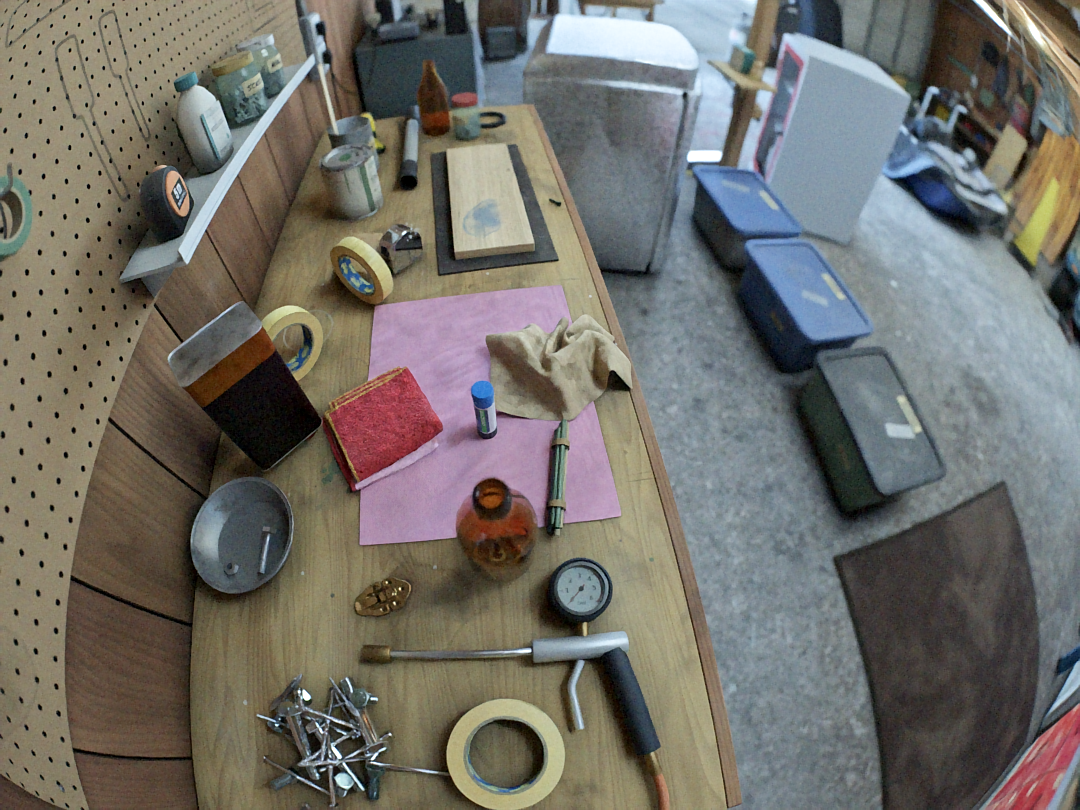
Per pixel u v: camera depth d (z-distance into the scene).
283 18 0.766
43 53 0.172
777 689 1.106
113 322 0.369
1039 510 1.265
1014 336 1.910
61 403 0.289
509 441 0.597
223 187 0.454
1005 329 1.941
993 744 0.685
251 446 0.513
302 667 0.438
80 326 0.319
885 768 0.863
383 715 0.413
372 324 0.721
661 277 2.082
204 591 0.480
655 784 0.355
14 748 0.081
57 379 0.285
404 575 0.503
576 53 1.325
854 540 1.348
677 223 2.330
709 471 1.531
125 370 0.387
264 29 0.683
